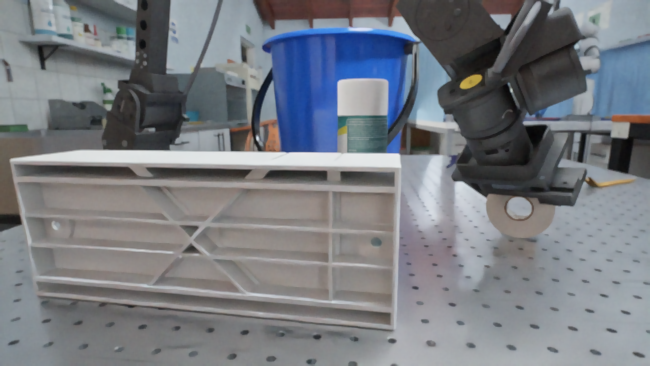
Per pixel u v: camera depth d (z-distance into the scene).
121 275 0.299
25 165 0.288
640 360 0.218
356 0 6.051
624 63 2.776
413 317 0.266
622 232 0.445
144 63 0.537
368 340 0.239
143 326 0.261
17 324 0.262
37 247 0.300
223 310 0.271
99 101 2.254
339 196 0.255
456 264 0.357
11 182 1.230
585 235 0.436
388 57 0.552
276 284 0.280
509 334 0.244
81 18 2.111
